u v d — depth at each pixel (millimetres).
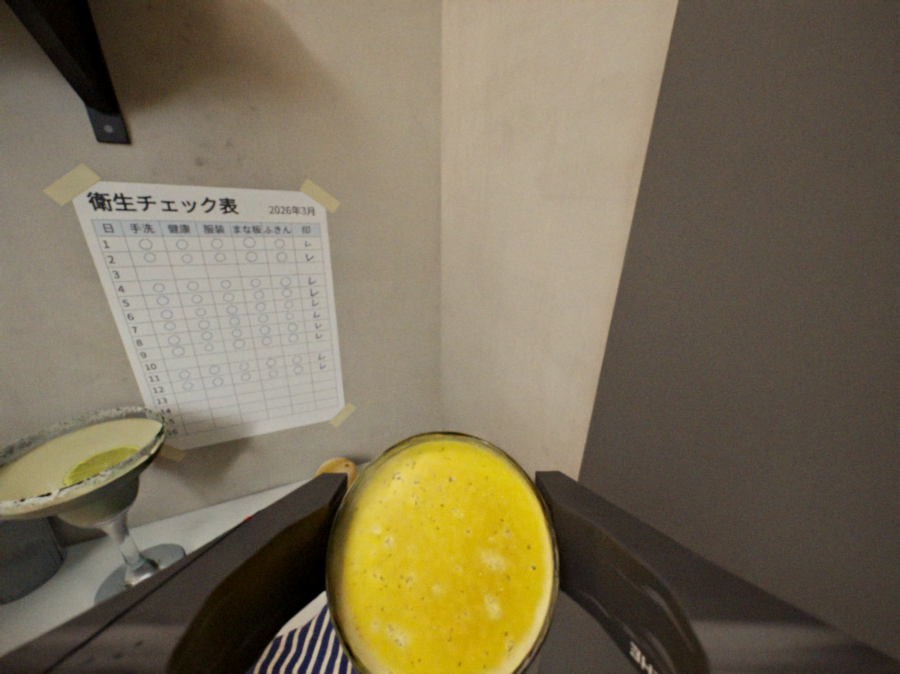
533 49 230
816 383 88
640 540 78
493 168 296
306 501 95
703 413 116
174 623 56
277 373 403
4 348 298
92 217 291
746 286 100
